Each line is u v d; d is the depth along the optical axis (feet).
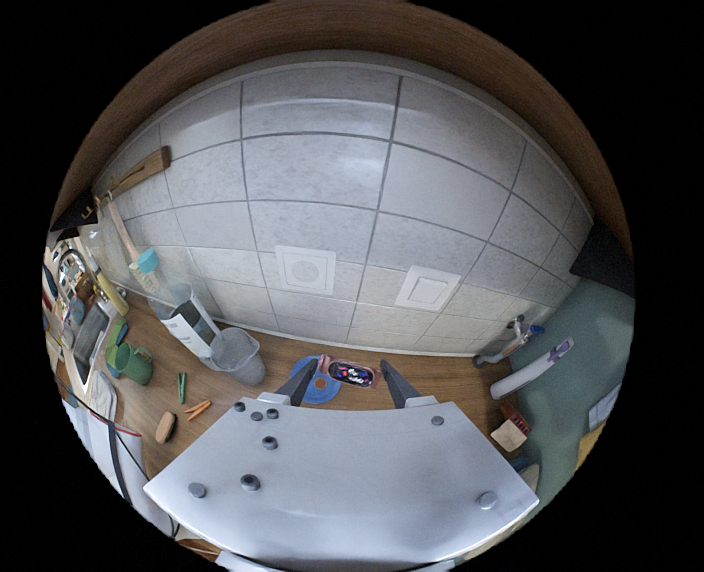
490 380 1.120
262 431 0.189
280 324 1.223
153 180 0.469
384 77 0.250
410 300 0.891
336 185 0.541
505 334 1.043
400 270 0.774
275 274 0.876
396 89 0.276
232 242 0.752
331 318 1.088
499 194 0.430
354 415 0.245
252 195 0.582
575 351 0.459
